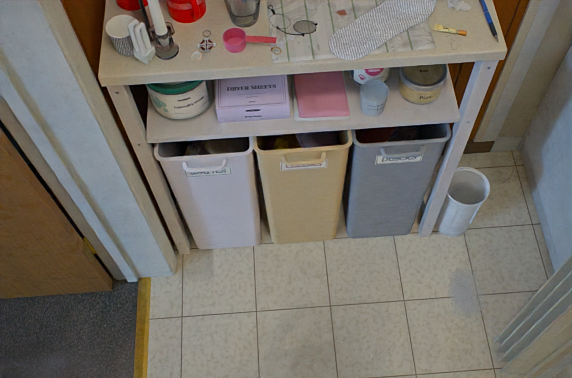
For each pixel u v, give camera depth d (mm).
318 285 2001
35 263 1774
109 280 1973
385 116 1516
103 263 2051
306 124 1509
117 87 1314
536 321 1610
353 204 1858
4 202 1469
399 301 1970
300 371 1872
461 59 1294
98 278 1898
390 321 1940
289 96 1551
